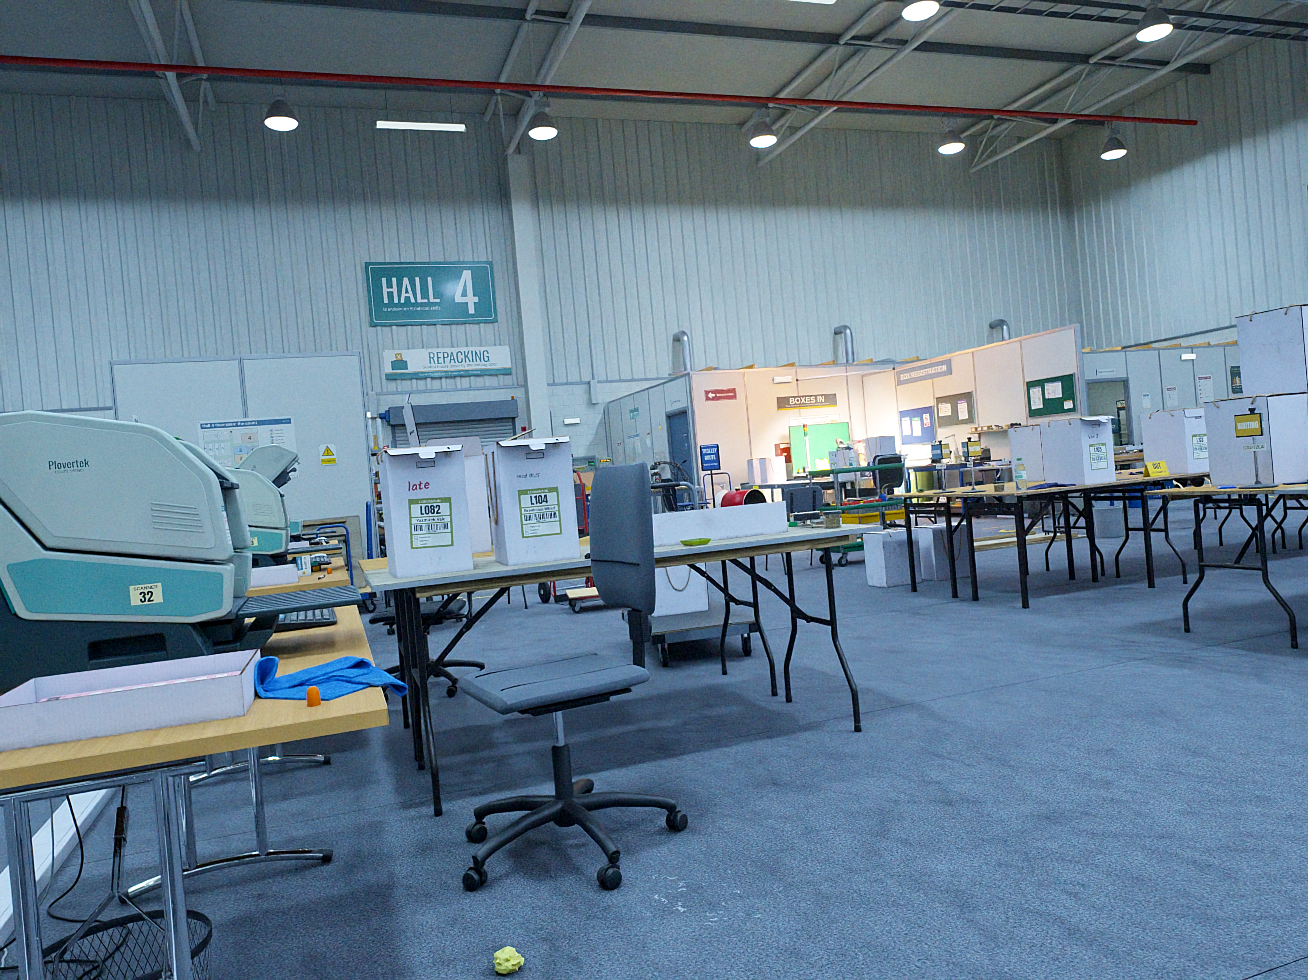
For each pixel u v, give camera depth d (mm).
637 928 2139
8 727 1284
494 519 3356
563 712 4215
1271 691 3562
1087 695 3732
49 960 2227
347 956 2129
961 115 22299
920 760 3127
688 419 16297
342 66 17300
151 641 1713
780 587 7814
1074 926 1978
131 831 3120
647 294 21199
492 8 15621
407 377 19367
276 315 18620
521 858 2602
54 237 17384
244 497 3975
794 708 3931
